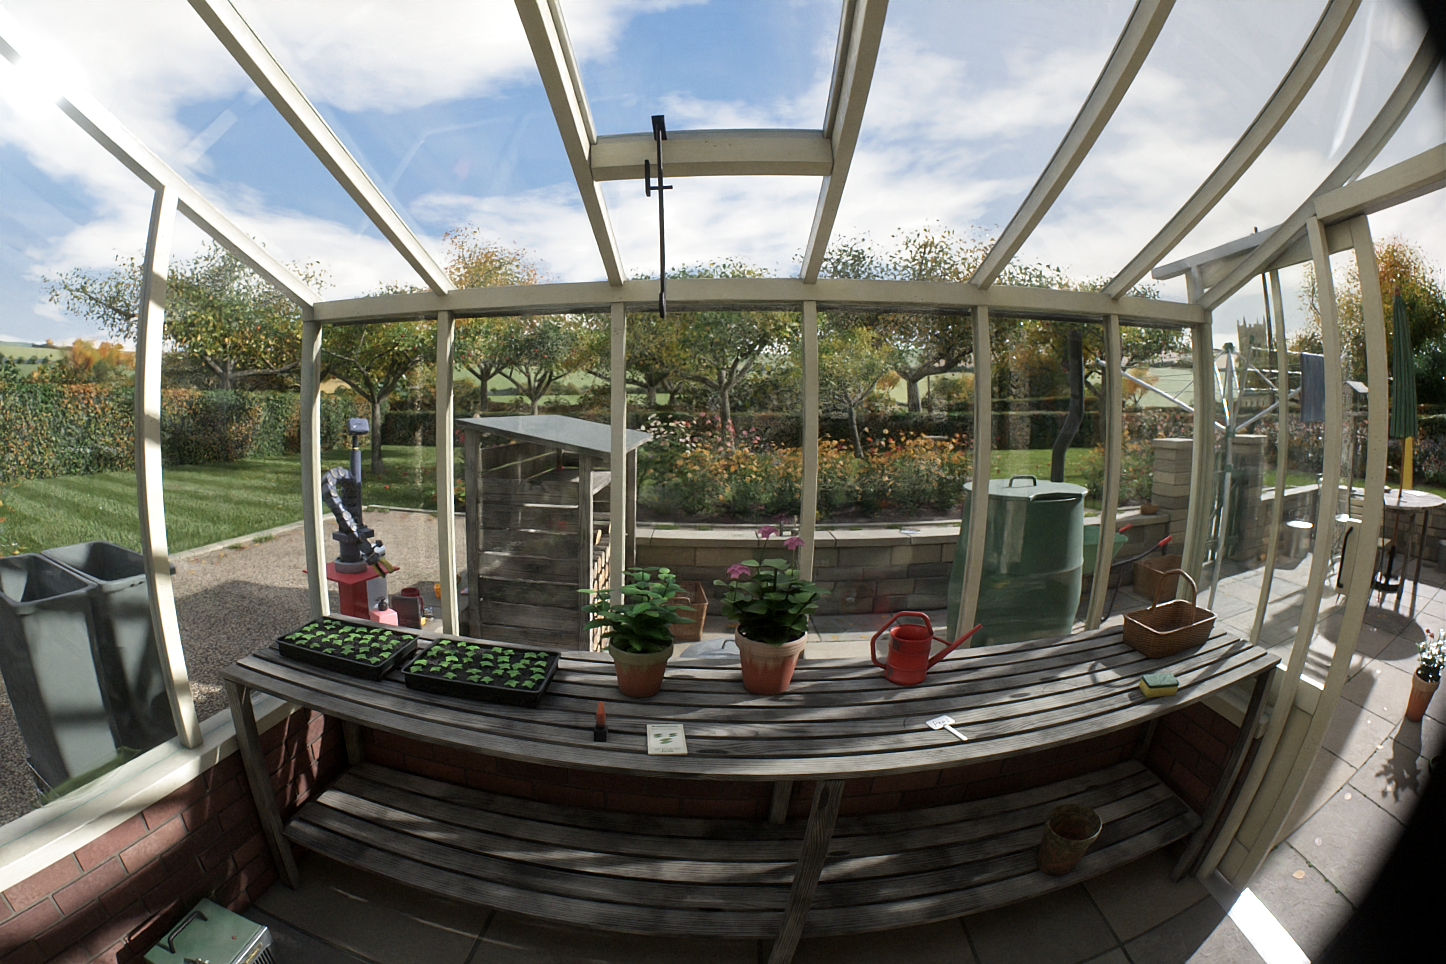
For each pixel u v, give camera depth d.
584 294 1.460
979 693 0.983
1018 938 0.701
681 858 1.164
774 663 1.116
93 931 0.468
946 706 0.955
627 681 1.162
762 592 1.210
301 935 0.910
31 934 0.315
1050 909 0.745
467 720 1.044
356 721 1.005
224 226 1.235
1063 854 0.718
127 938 0.540
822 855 0.807
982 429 1.246
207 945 0.614
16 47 0.526
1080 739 0.695
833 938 0.946
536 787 1.452
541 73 0.794
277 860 1.085
